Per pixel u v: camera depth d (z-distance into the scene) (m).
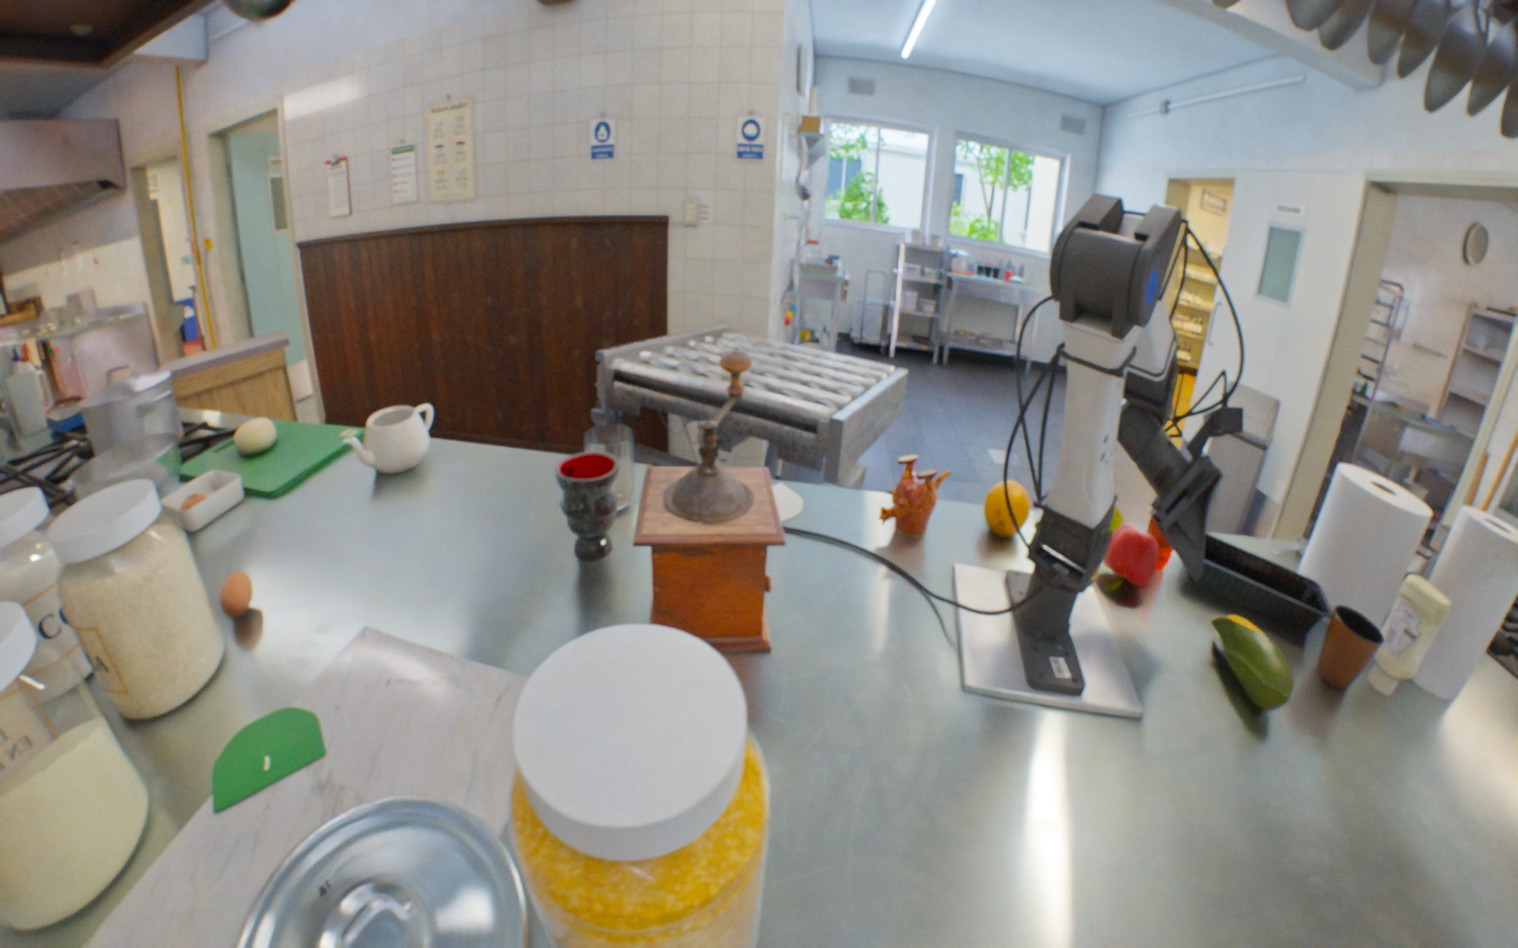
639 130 2.373
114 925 0.200
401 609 0.564
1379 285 2.041
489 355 2.887
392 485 0.815
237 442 0.815
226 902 0.249
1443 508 2.953
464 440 3.104
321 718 0.412
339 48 2.302
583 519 0.647
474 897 0.309
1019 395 0.550
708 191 2.447
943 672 0.550
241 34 2.274
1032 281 5.674
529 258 2.655
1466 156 1.192
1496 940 0.191
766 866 0.366
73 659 0.338
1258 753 0.418
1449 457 2.318
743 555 0.534
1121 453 3.845
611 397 1.944
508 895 0.313
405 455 0.839
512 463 0.915
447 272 2.735
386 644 0.512
